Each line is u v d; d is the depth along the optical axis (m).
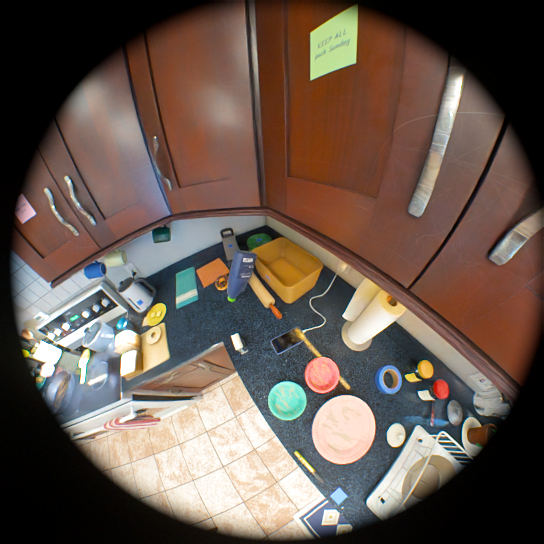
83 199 0.181
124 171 0.241
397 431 0.210
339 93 0.095
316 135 0.158
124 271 0.582
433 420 0.195
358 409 0.297
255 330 0.583
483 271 0.057
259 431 0.711
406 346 0.420
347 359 0.461
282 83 0.126
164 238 0.543
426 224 0.097
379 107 0.078
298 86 0.121
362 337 0.443
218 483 0.350
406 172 0.092
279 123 0.184
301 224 0.293
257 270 0.822
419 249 0.113
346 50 0.052
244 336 0.560
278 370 0.453
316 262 0.709
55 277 0.168
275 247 0.868
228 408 0.842
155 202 0.360
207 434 0.644
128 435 0.422
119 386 0.293
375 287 0.441
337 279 0.678
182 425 0.656
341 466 0.180
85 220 0.209
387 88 0.059
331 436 0.249
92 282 0.442
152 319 0.578
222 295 0.730
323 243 0.251
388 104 0.069
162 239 0.539
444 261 0.091
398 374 0.349
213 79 0.145
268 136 0.224
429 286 0.113
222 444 0.600
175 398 0.588
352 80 0.075
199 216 0.411
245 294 0.735
